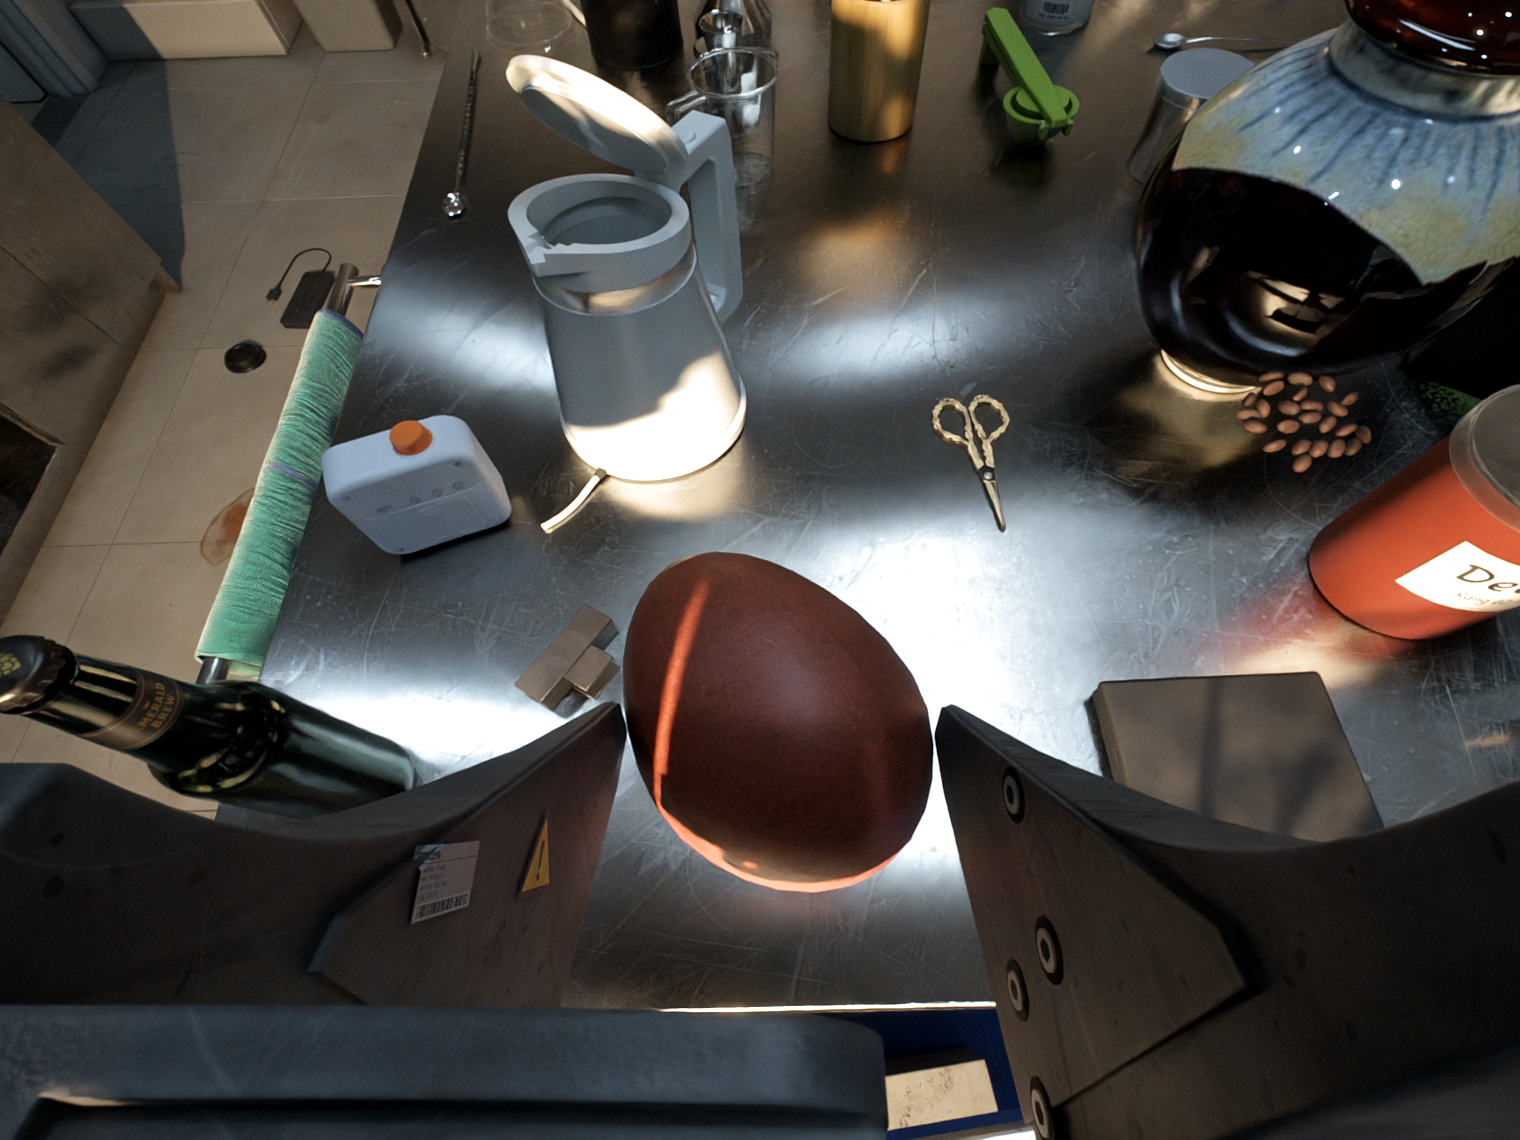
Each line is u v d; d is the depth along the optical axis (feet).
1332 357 1.479
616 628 1.606
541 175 2.385
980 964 1.311
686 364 1.565
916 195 2.272
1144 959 0.231
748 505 1.774
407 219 2.308
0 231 4.898
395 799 0.285
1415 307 1.357
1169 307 1.580
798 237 2.204
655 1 2.483
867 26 2.095
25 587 5.093
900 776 0.439
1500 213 1.262
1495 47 1.115
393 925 0.221
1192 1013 0.207
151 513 5.341
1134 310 2.019
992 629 1.604
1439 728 1.472
